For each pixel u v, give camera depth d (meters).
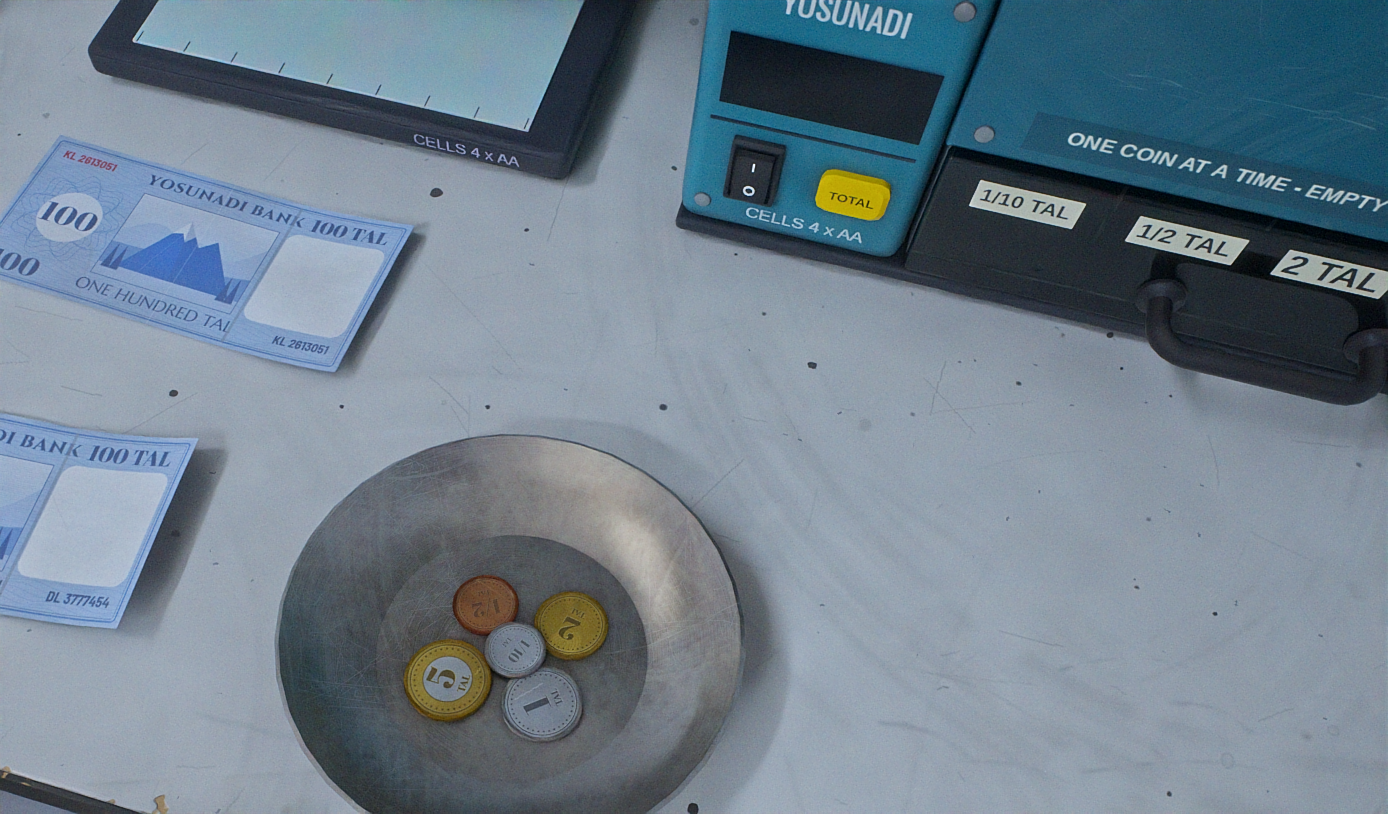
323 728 0.331
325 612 0.350
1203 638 0.366
